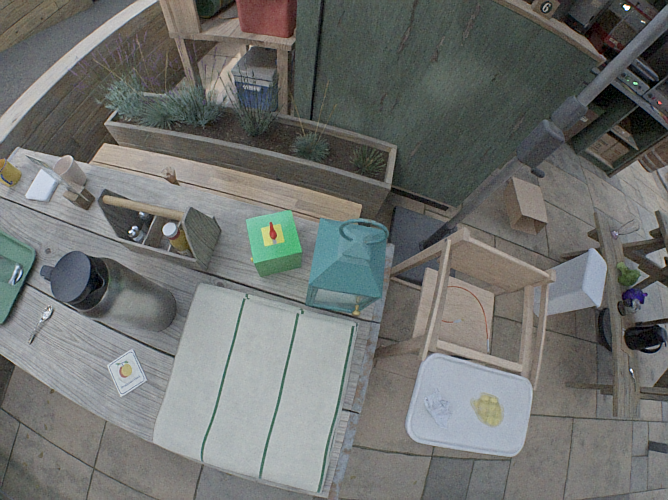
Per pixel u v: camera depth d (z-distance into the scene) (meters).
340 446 0.544
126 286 0.395
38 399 0.993
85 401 0.485
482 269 0.778
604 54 1.636
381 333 1.407
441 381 0.610
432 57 0.835
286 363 0.592
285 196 1.096
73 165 0.604
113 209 0.523
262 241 0.577
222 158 1.253
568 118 0.549
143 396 0.519
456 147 1.204
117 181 0.701
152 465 1.009
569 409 1.354
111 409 0.493
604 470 1.208
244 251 0.678
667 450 1.145
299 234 0.714
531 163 0.734
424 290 0.896
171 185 0.718
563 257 1.766
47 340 0.513
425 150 1.289
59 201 0.650
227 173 1.103
